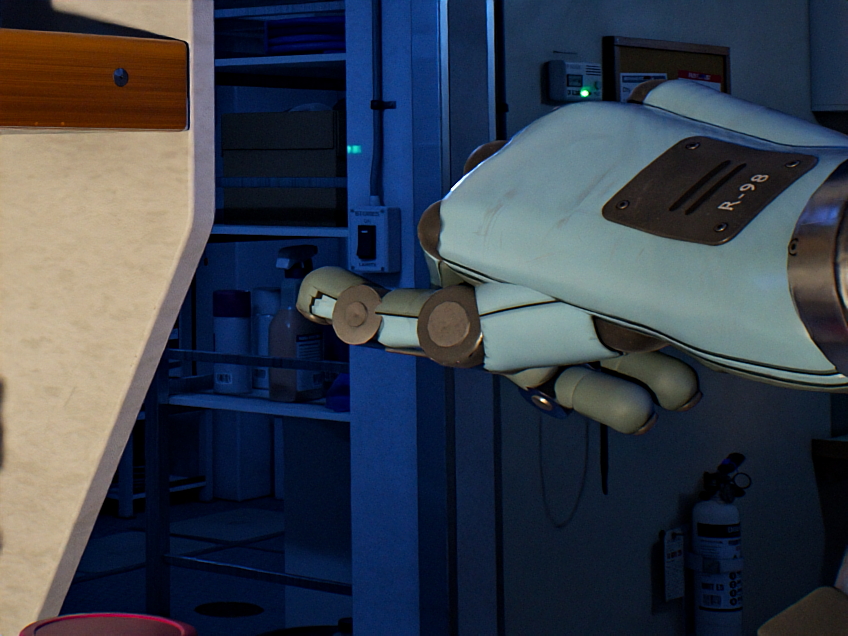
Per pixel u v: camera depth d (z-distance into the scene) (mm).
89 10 701
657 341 448
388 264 2837
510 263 460
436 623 2761
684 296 414
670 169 444
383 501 2860
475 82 2874
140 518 6623
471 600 2794
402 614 2828
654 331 428
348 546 3421
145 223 679
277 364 3094
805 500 3830
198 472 7049
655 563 3368
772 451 3732
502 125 3054
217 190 7060
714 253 411
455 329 479
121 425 688
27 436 711
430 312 487
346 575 3421
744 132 460
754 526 3658
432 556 2771
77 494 693
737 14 3718
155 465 3236
